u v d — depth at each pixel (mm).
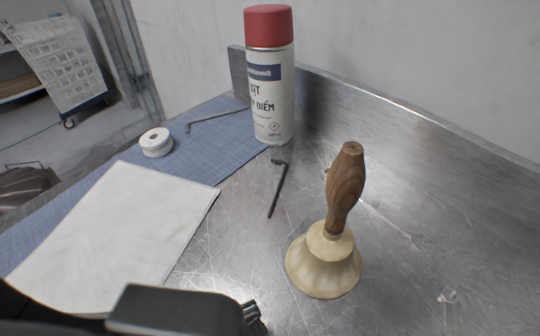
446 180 281
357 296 226
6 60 2939
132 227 295
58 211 319
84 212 315
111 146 1972
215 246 277
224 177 351
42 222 305
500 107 253
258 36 276
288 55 299
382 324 203
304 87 390
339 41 388
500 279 215
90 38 2618
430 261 242
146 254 269
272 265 258
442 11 247
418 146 291
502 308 196
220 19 583
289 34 283
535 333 180
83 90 2173
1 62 2915
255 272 253
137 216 307
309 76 369
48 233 290
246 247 275
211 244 279
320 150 383
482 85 257
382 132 325
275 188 334
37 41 1694
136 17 1017
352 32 360
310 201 315
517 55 217
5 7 2707
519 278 214
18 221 310
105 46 2015
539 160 246
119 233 289
